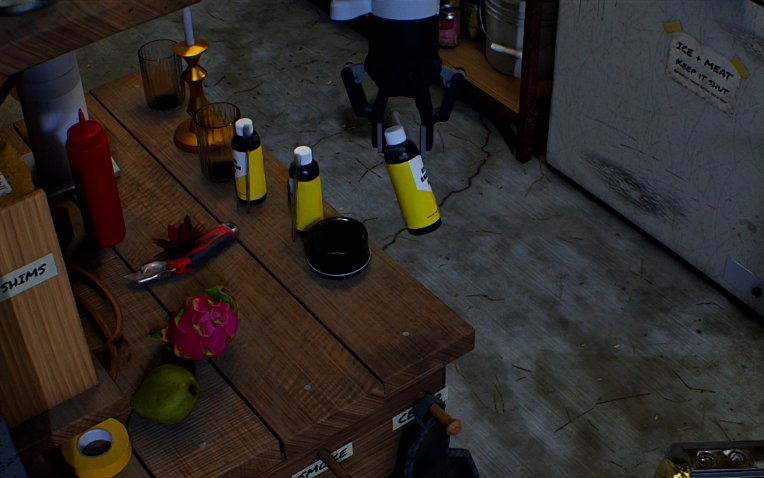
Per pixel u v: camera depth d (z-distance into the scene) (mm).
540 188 2947
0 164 990
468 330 1347
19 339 985
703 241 2597
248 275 1414
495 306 2619
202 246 1421
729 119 2348
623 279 2693
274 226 1485
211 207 1514
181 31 3554
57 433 1043
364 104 1223
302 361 1307
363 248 1398
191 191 1540
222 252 1445
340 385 1280
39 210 921
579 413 2383
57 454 1197
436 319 1360
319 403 1260
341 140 3096
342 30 3547
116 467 1174
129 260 1433
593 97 2683
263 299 1382
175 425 1233
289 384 1280
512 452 2305
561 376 2461
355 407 1270
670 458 1850
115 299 1372
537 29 2735
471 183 2958
